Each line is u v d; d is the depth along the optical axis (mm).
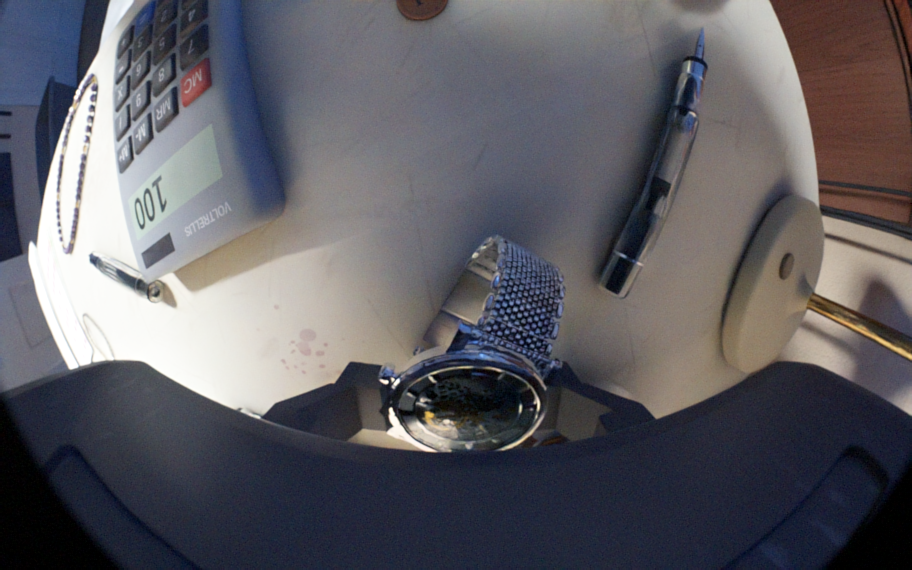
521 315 62
